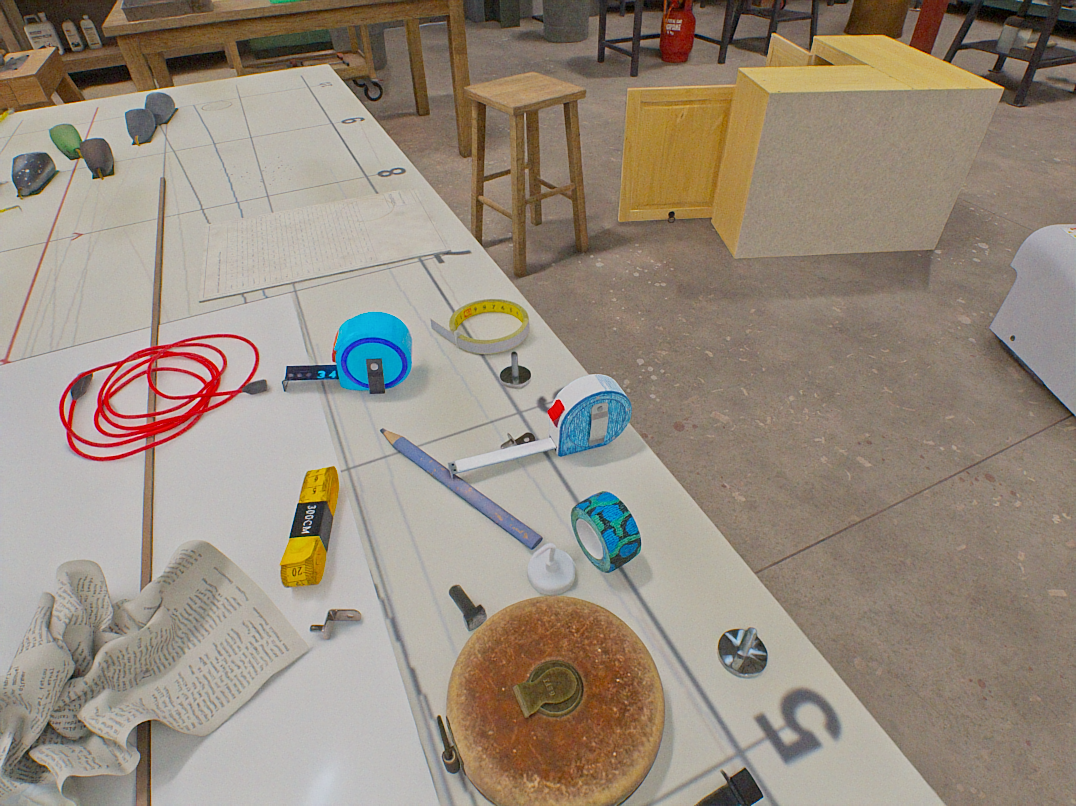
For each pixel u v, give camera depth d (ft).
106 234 2.682
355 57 13.260
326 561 1.363
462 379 1.848
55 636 1.067
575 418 1.508
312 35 16.629
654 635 1.225
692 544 1.385
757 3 20.738
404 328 1.782
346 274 2.342
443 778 1.039
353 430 1.694
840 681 1.142
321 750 1.066
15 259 2.534
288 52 16.798
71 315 2.184
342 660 1.190
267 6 7.852
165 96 3.894
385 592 1.313
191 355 1.925
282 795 1.013
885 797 0.993
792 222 7.267
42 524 1.456
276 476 1.558
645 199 8.076
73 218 2.827
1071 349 5.219
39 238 2.679
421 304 2.168
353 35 13.316
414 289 2.245
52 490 1.538
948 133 6.629
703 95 7.220
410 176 3.065
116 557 1.381
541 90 6.488
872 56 7.374
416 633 1.241
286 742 1.077
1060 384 5.348
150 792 1.015
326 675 1.168
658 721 1.020
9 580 1.338
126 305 2.223
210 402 1.782
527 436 1.640
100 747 1.040
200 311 2.176
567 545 1.393
